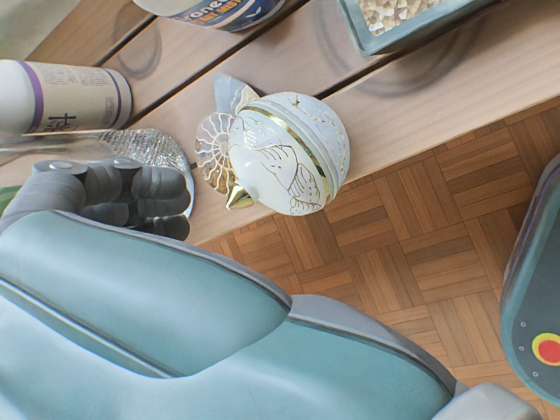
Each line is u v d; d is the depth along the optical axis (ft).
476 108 0.867
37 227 0.260
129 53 1.313
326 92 1.043
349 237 3.178
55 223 0.265
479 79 0.857
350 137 1.007
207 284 0.225
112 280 0.229
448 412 0.175
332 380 0.185
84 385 0.224
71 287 0.232
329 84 1.013
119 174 0.429
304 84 1.044
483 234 2.724
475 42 0.851
